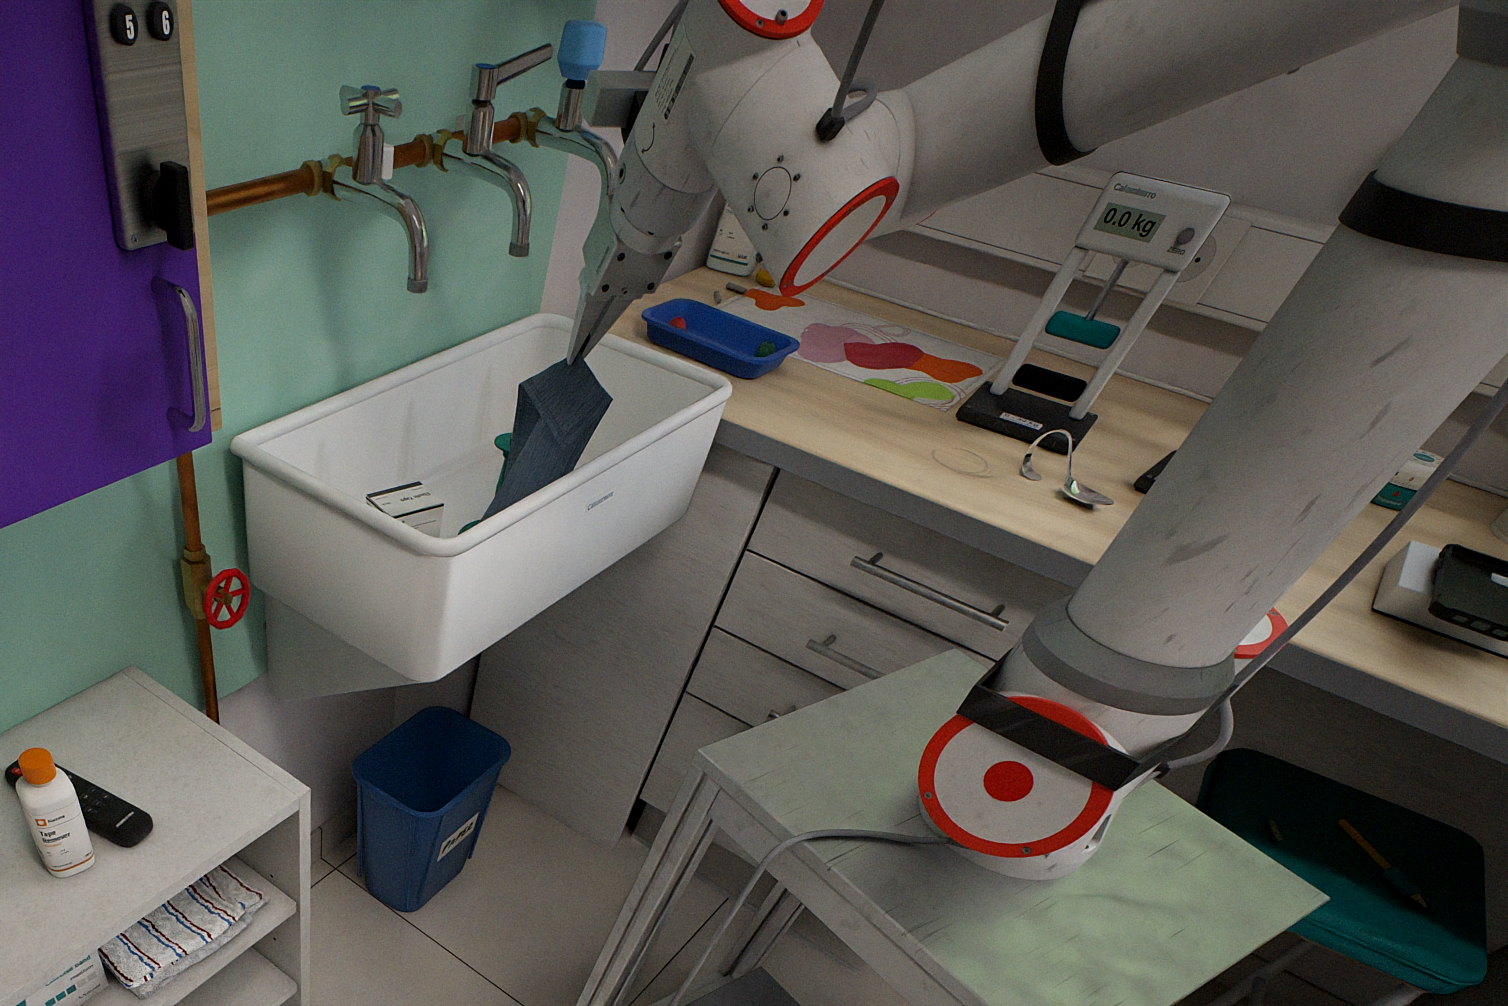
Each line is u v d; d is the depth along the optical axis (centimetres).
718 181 60.4
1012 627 107.0
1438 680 85.7
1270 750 138.1
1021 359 111.8
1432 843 114.4
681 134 60.6
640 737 153.4
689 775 85.3
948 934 71.4
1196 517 46.8
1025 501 102.5
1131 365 125.0
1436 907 107.9
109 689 99.7
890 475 104.6
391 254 95.3
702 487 121.3
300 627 111.2
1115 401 120.4
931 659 93.2
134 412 64.1
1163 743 54.1
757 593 125.4
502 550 88.7
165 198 54.3
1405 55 96.9
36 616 89.5
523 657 160.5
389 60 82.0
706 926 165.5
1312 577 95.8
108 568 92.5
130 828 85.3
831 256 60.5
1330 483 43.1
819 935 161.0
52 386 58.6
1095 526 99.9
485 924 163.1
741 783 80.5
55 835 78.7
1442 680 85.7
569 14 93.9
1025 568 102.7
